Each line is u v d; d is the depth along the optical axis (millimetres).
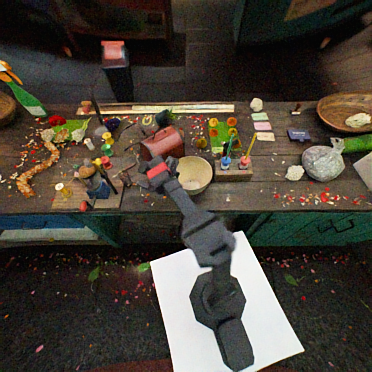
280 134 1089
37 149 1046
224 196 890
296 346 664
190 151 1032
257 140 1067
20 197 896
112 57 2002
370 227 1053
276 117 1162
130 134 1098
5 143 1063
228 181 927
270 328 682
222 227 433
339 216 927
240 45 2883
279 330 680
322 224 1023
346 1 2765
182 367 634
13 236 1346
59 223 982
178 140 894
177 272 777
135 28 2926
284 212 879
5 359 1221
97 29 2895
